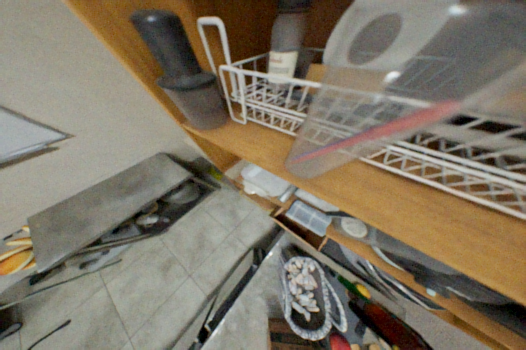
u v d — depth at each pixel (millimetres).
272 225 1475
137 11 119
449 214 147
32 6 437
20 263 639
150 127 994
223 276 1191
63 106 627
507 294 113
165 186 891
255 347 572
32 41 475
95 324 1016
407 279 360
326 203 465
